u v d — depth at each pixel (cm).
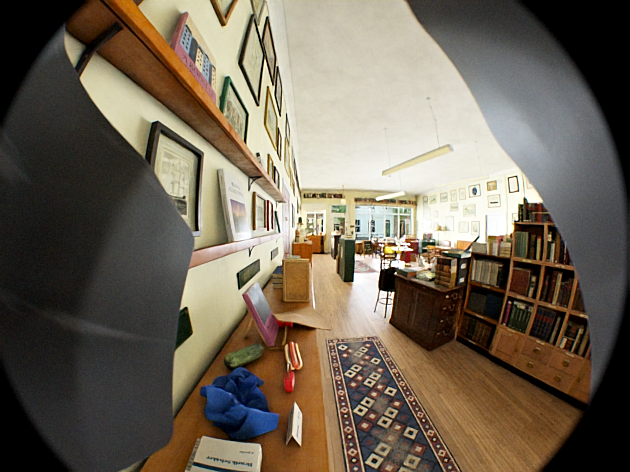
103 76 10.7
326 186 935.2
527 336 79.2
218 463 15.0
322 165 605.5
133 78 16.7
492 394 75.0
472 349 143.5
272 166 166.3
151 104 24.7
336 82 206.3
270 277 167.2
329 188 983.1
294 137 391.3
